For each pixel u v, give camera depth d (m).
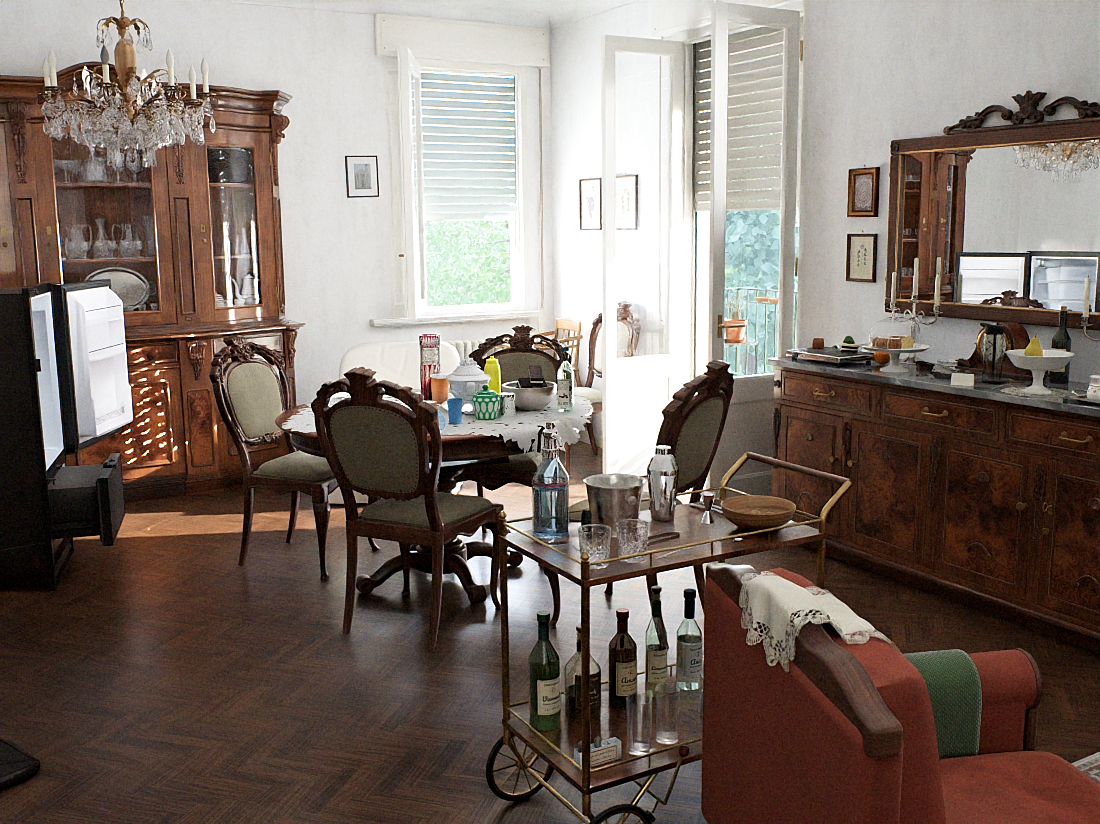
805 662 1.743
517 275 8.097
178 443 6.377
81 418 5.203
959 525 4.334
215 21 6.639
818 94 5.492
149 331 6.247
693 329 6.865
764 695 1.910
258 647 4.063
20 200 5.822
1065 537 3.912
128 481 6.265
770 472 5.873
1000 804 2.069
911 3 4.917
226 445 6.547
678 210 6.581
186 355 6.310
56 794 3.000
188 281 6.321
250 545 5.385
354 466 4.026
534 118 7.814
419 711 3.510
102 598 4.621
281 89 6.897
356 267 7.311
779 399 5.229
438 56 7.335
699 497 4.267
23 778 3.065
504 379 5.401
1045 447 3.957
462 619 4.335
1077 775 2.192
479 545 4.881
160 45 6.503
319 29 6.962
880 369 4.753
